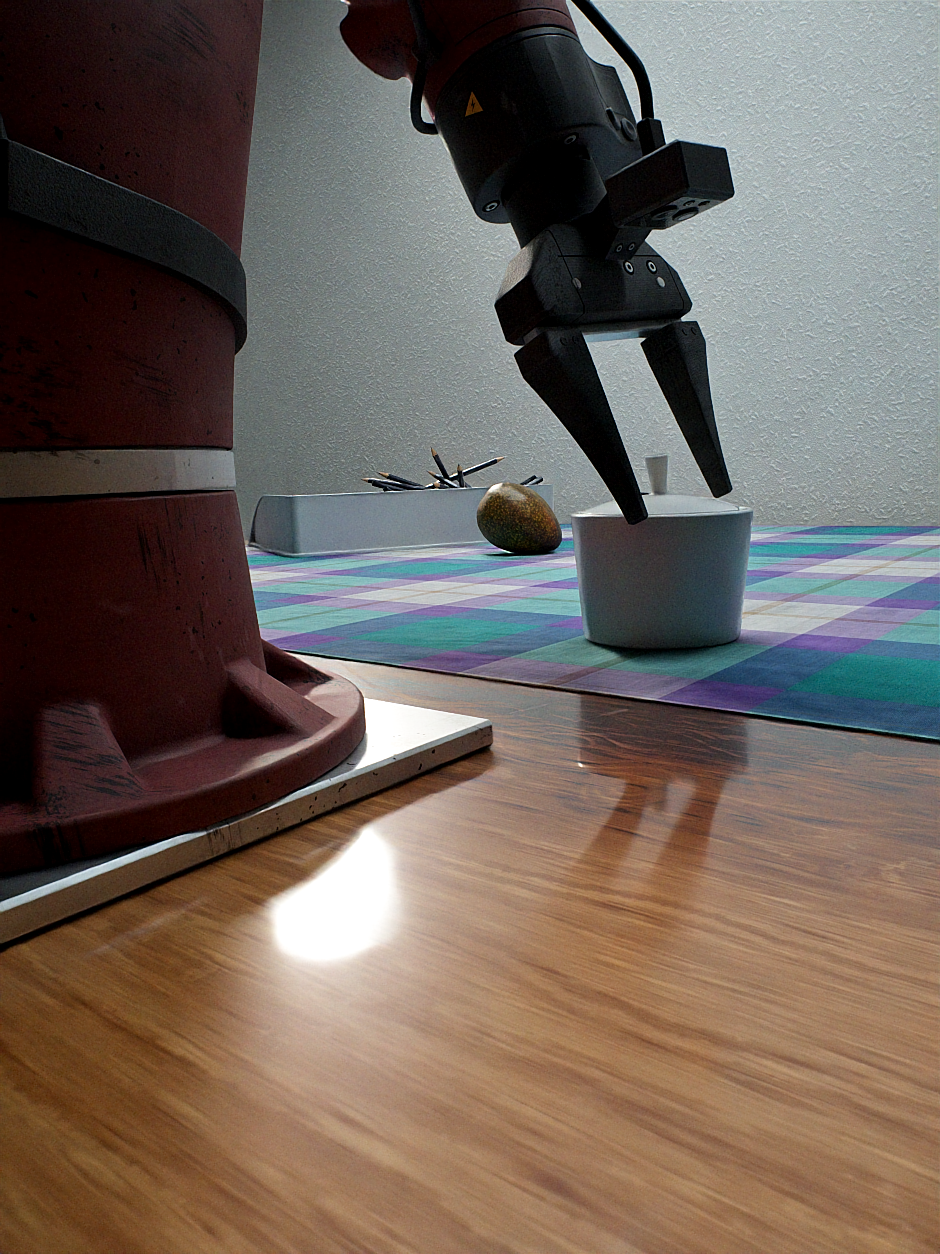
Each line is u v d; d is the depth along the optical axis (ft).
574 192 1.489
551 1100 0.456
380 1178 0.409
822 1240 0.368
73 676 0.772
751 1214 0.382
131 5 0.790
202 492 0.882
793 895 0.660
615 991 0.548
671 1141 0.425
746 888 0.674
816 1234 0.371
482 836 0.788
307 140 6.070
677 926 0.622
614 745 1.029
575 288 1.443
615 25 4.684
